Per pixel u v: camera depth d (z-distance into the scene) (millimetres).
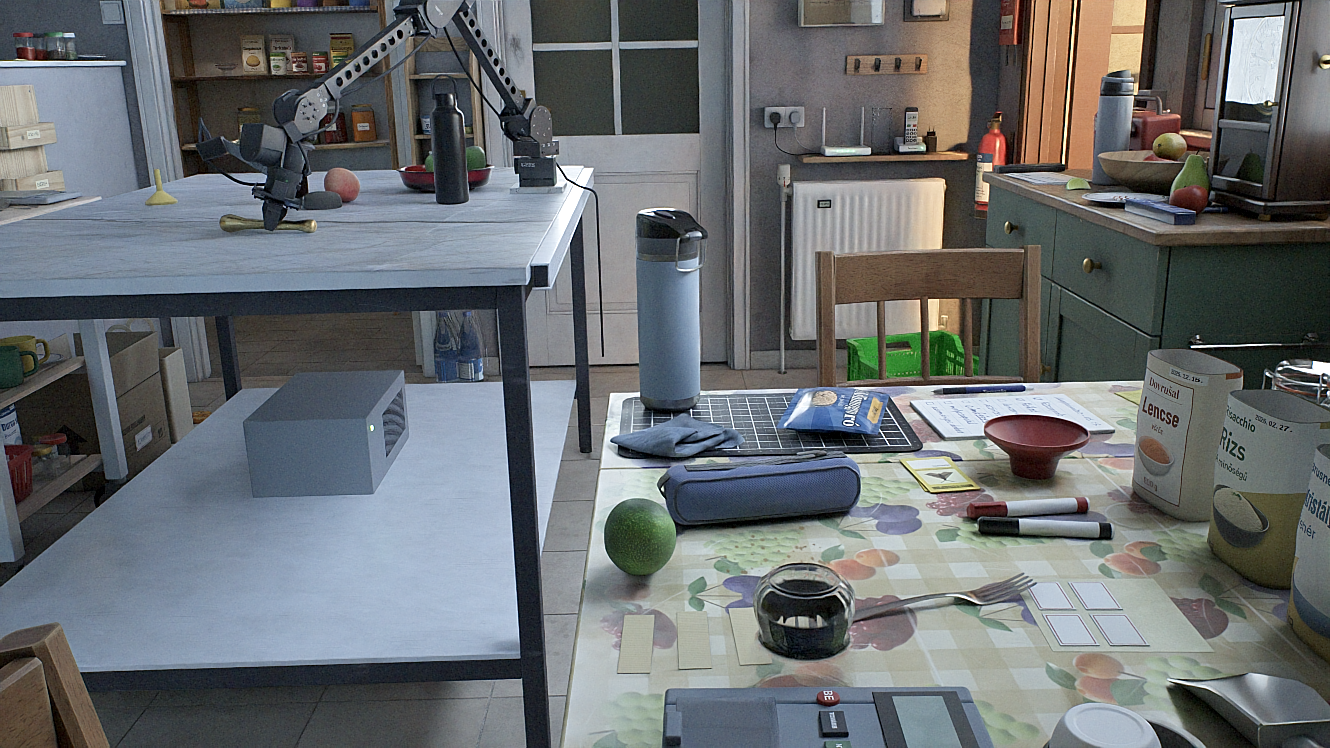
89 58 3891
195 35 5762
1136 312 1986
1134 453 1146
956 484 1177
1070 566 990
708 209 4310
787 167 4106
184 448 2921
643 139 4233
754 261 4291
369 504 2522
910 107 4046
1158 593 936
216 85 5833
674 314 1391
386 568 2199
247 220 2082
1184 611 906
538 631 1864
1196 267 1897
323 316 5498
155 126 4107
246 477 2704
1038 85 3762
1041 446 1150
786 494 1082
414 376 4405
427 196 2613
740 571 992
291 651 1894
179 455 2869
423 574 2170
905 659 843
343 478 2567
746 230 4239
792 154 4107
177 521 2450
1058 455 1162
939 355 4019
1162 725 713
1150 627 882
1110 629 878
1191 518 1074
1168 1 2737
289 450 2544
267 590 2117
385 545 2305
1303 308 1920
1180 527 1066
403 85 4079
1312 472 846
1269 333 1931
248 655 1884
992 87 4122
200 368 4405
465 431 3009
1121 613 905
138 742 2043
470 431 3008
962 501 1138
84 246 1973
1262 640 860
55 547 2329
